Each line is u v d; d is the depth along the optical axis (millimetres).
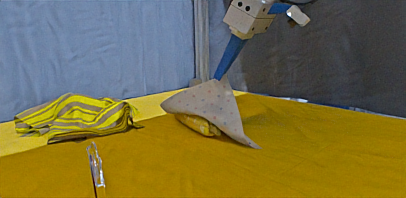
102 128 643
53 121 681
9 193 388
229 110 536
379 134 572
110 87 904
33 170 452
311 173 421
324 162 455
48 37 775
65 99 649
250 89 996
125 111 644
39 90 765
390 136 560
